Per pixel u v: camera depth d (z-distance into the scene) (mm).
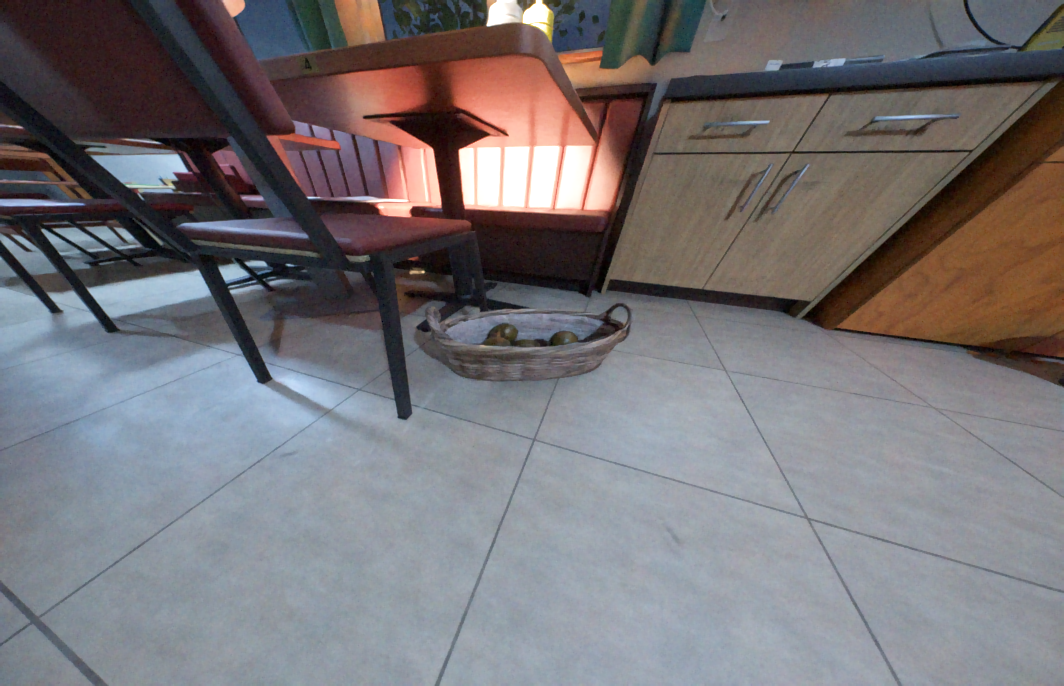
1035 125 637
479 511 399
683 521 395
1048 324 794
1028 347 847
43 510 383
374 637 284
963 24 770
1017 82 608
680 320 1052
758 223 933
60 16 219
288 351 772
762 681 265
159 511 387
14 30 238
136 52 227
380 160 1502
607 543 367
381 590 317
